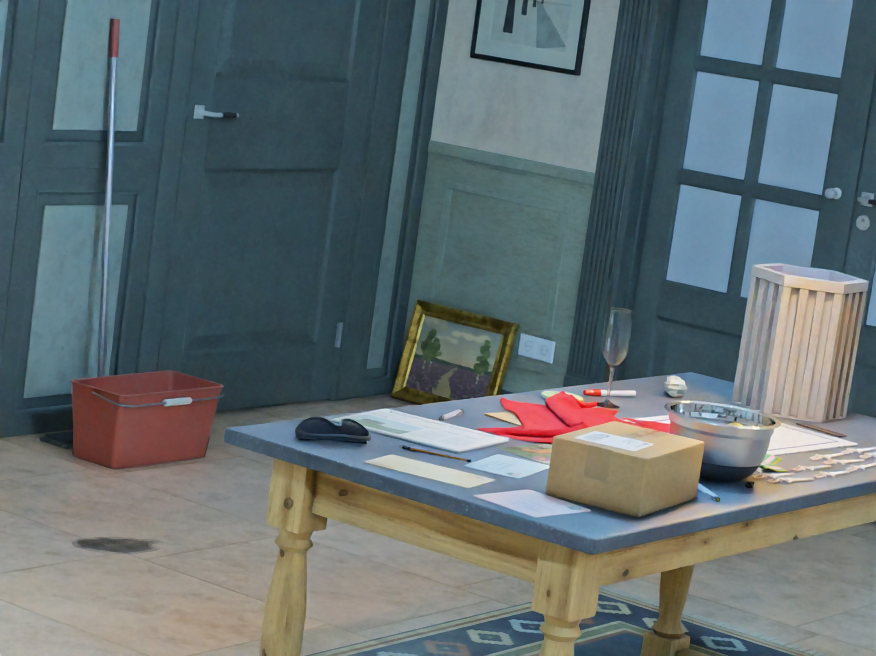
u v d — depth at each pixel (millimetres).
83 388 7706
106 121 7991
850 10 8452
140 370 8340
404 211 9353
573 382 9008
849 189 8456
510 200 9160
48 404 8061
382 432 4892
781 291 5628
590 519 4419
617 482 4492
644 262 8970
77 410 7736
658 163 8913
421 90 9283
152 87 8119
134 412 7670
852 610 7187
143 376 7999
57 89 7796
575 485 4533
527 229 9130
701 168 8830
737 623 6877
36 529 6870
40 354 7971
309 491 4764
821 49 8525
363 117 9021
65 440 7881
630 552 4583
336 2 8775
